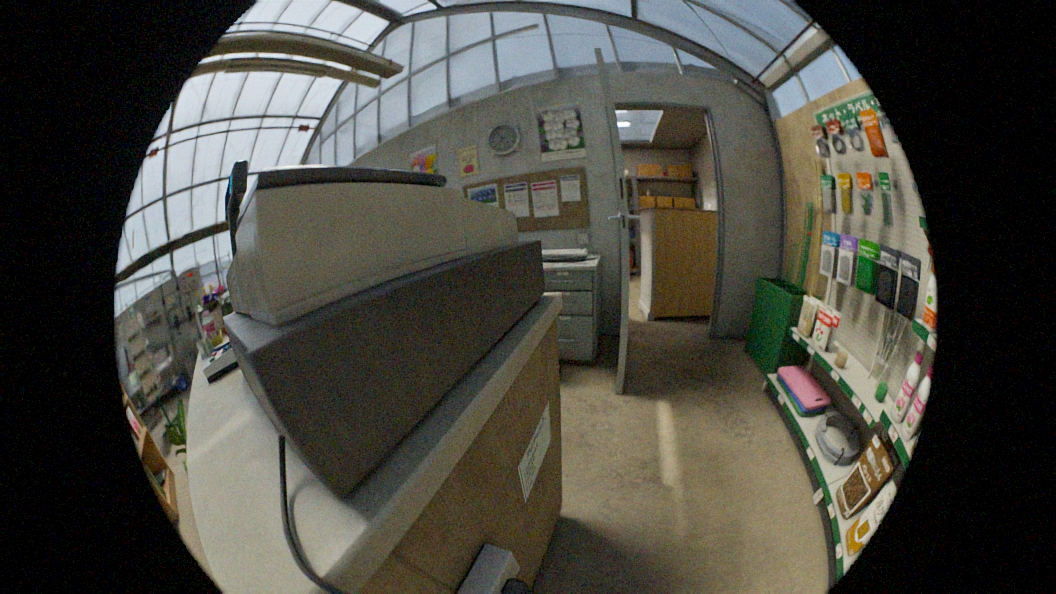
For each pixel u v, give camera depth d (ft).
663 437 3.402
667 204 12.230
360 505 0.325
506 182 6.592
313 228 0.354
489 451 0.784
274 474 0.323
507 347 0.946
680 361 5.350
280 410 0.240
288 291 0.318
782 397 2.802
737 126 3.800
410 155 7.235
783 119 2.544
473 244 0.918
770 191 4.082
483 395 0.693
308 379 0.298
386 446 0.443
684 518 2.007
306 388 0.292
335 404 0.343
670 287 7.353
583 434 3.822
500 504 0.859
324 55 2.962
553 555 1.962
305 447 0.269
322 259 0.384
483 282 0.839
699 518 1.920
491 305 0.898
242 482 0.246
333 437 0.327
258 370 0.214
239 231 0.310
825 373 2.395
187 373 4.583
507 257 1.012
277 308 0.298
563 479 3.034
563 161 5.936
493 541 0.785
